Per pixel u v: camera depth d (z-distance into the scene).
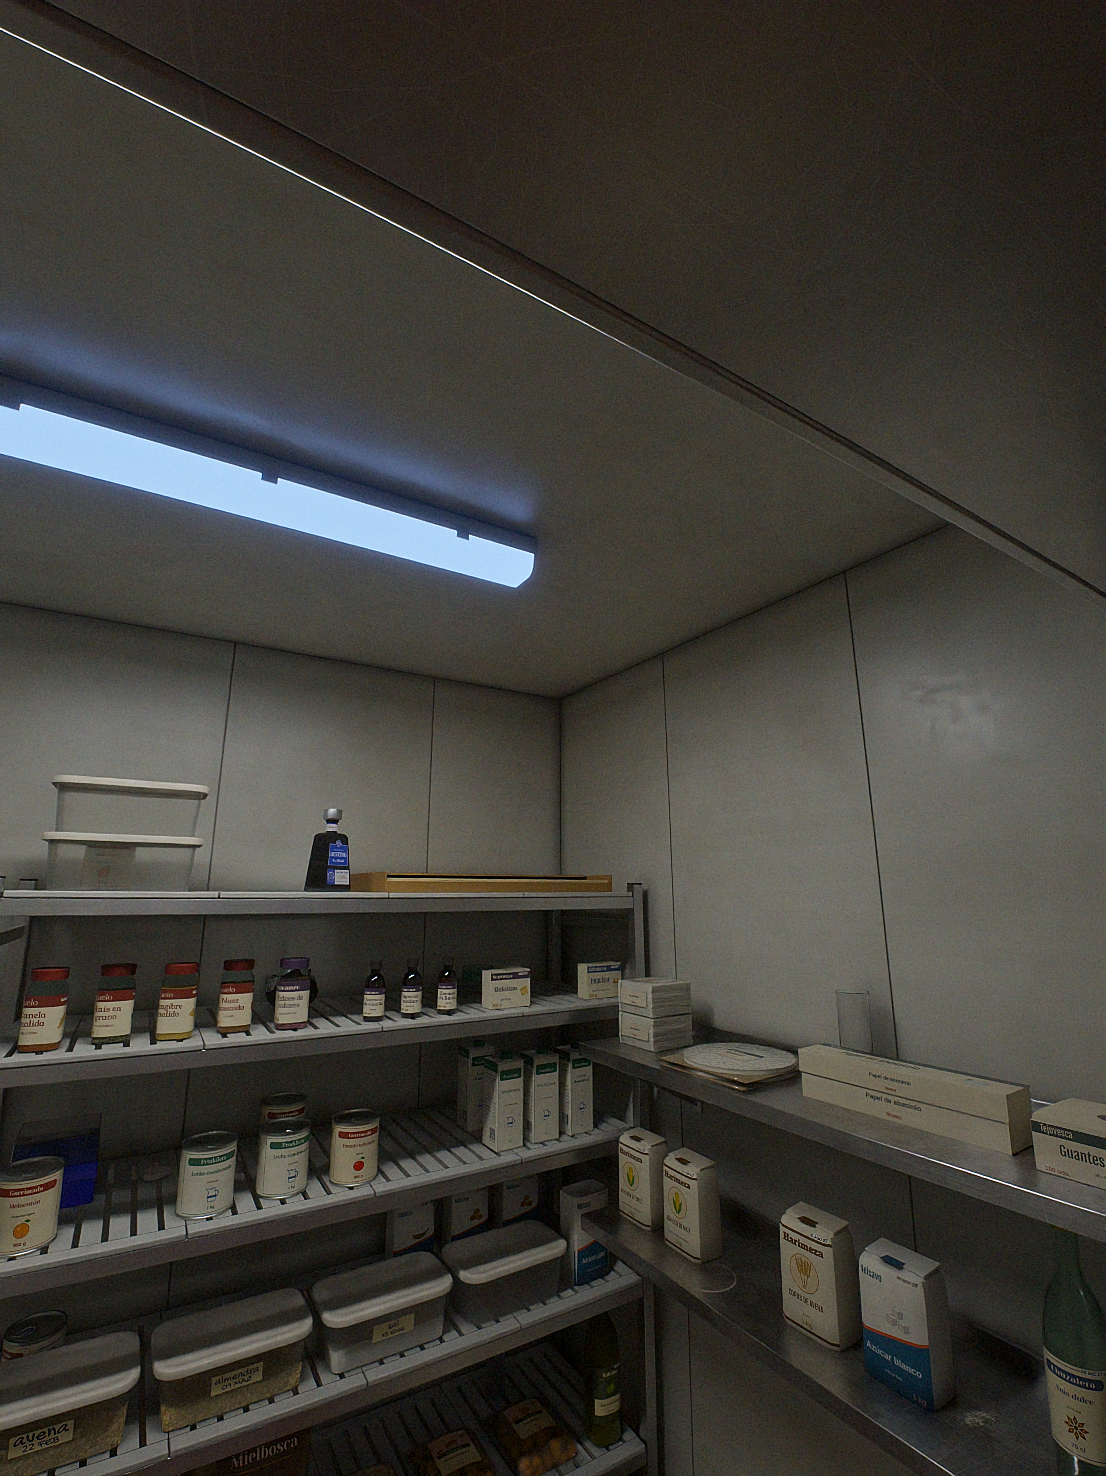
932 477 0.358
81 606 1.537
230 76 0.177
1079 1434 0.729
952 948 1.102
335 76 0.178
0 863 1.416
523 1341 1.365
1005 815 1.057
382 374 0.846
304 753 1.810
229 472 0.964
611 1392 1.480
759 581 1.422
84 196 0.615
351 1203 1.249
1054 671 1.020
